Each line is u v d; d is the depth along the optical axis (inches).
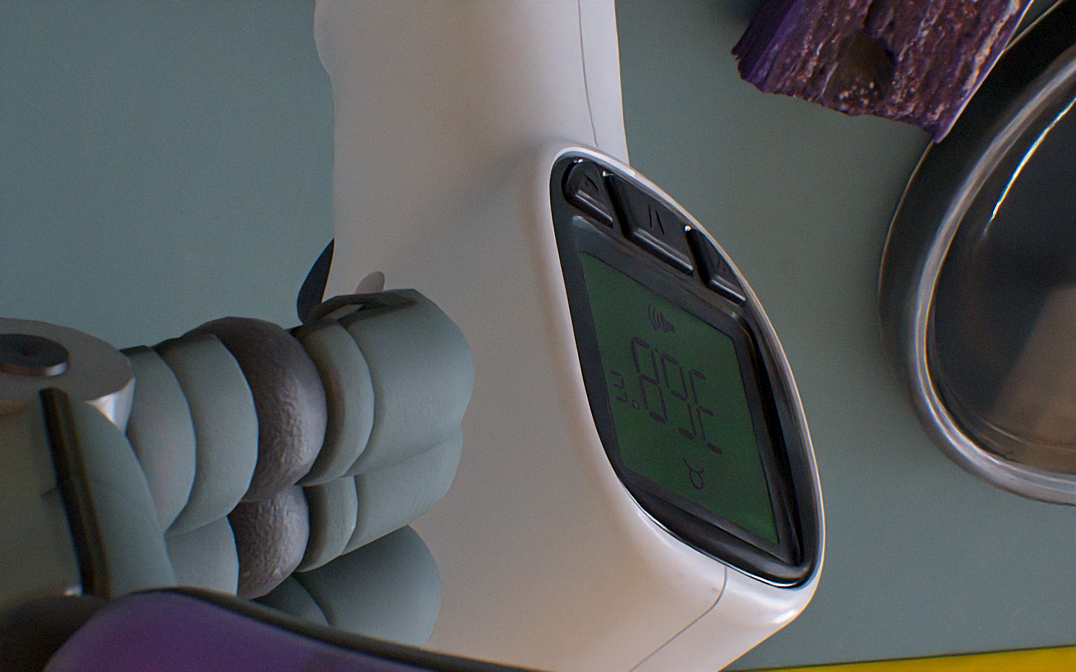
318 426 6.86
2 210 15.65
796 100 16.79
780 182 17.30
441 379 7.18
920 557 20.91
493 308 10.28
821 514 10.91
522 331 10.10
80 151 15.48
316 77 15.57
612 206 10.93
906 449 19.81
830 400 19.12
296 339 6.95
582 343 10.08
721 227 17.47
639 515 9.83
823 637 21.36
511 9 11.66
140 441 6.36
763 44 15.64
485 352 10.24
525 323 10.10
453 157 11.26
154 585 5.40
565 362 9.93
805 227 17.69
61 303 16.34
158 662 4.80
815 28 15.42
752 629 10.32
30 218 15.76
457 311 10.47
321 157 16.05
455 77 11.47
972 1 15.47
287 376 6.78
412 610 8.38
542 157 10.67
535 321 10.06
